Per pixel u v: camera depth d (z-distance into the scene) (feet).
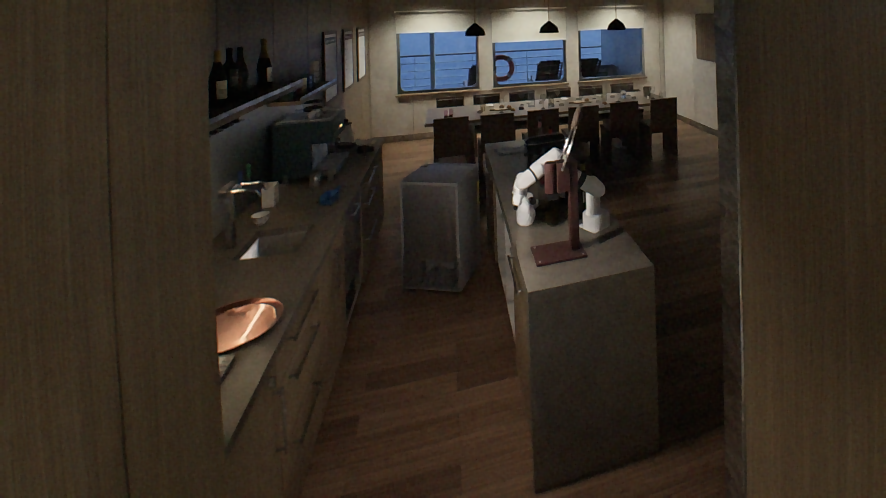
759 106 4.293
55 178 2.052
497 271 12.072
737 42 4.609
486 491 6.289
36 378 1.867
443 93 25.759
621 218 15.059
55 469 1.911
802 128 3.765
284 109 11.754
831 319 3.472
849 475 3.284
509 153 12.723
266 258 7.293
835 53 3.428
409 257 11.252
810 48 3.670
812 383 3.656
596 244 7.627
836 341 3.424
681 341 9.271
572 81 28.290
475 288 11.316
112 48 2.471
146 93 2.758
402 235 11.287
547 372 6.374
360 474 6.530
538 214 8.842
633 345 6.791
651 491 6.244
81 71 2.241
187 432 2.964
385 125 24.907
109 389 2.295
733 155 4.653
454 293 11.117
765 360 4.228
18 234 1.840
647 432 6.812
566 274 6.756
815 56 3.620
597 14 28.887
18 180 1.856
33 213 1.921
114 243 2.418
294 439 5.797
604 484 6.366
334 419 7.495
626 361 6.747
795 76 3.836
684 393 7.953
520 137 25.374
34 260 1.910
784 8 3.950
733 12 4.653
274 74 11.229
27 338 1.842
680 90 28.241
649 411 6.834
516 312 7.977
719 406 7.647
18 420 1.760
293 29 12.725
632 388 6.762
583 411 6.515
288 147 10.699
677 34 28.490
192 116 3.271
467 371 8.589
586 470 6.496
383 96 24.929
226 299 6.178
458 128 18.397
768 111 4.171
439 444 7.043
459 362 8.825
